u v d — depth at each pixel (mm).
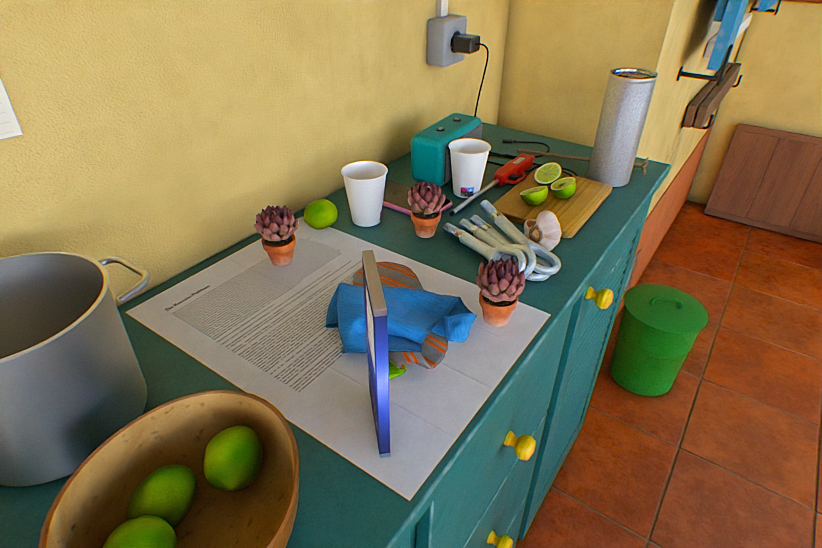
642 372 1603
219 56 637
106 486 397
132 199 607
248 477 405
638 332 1544
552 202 846
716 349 1837
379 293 380
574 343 832
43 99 501
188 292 658
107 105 550
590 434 1532
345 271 699
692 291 2117
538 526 1301
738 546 1267
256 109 709
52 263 480
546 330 606
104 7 517
